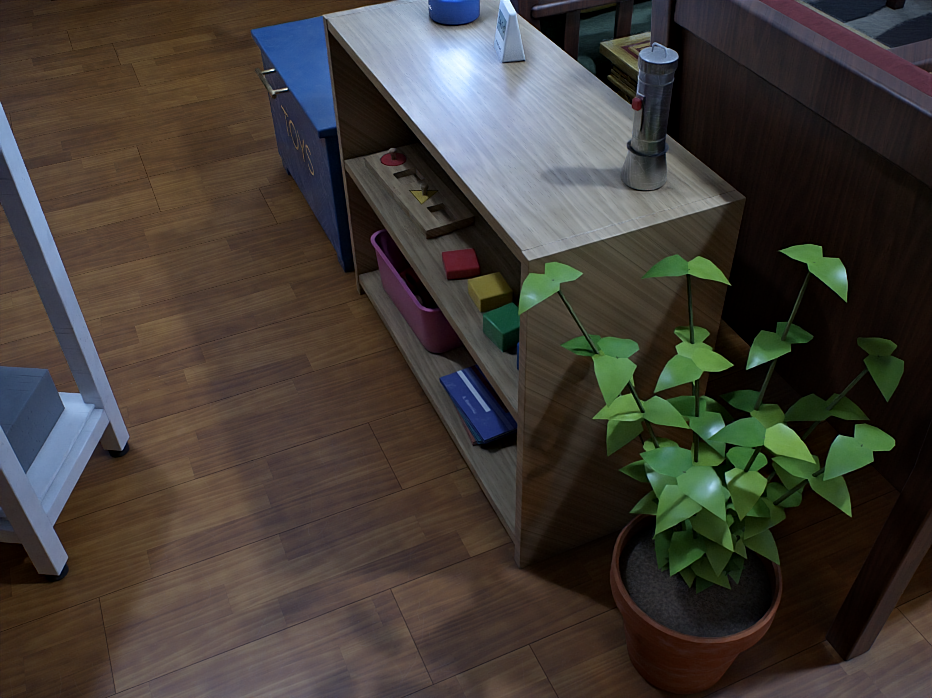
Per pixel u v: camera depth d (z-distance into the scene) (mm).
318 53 2252
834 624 1471
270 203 2486
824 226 1272
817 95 1168
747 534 1162
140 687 1464
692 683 1393
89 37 3311
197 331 2102
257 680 1468
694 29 1360
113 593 1593
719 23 1304
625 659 1481
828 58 1134
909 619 1522
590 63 2127
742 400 1220
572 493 1533
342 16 1750
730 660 1359
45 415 1649
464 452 1734
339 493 1745
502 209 1256
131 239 2376
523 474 1444
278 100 2370
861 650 1465
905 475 1303
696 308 1368
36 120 2860
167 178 2592
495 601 1565
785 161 1300
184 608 1568
